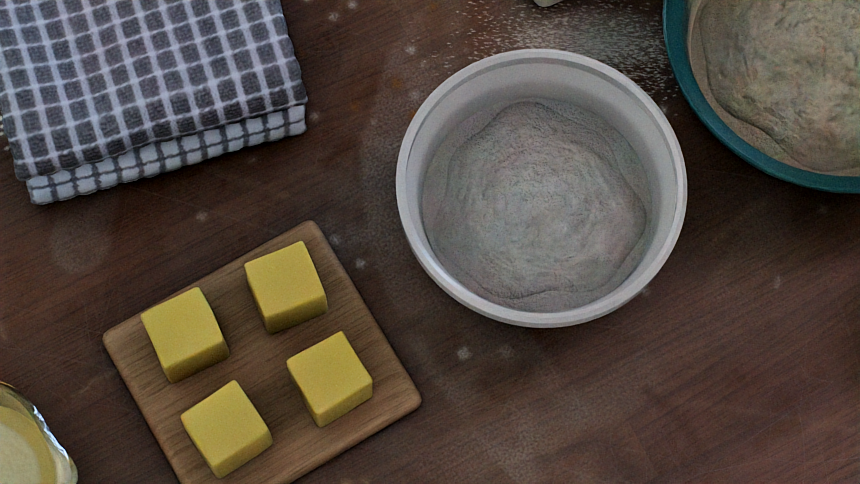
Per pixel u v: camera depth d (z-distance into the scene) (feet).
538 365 2.788
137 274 2.826
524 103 2.771
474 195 2.708
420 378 2.777
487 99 2.749
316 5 2.993
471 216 2.695
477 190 2.714
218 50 2.714
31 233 2.846
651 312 2.821
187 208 2.866
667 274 2.843
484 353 2.793
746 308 2.826
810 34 2.775
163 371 2.733
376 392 2.728
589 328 2.810
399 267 2.838
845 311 2.827
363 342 2.754
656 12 3.001
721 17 2.826
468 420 2.756
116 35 2.721
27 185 2.759
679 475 2.733
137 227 2.853
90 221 2.855
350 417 2.714
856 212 2.885
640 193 2.726
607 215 2.700
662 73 2.963
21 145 2.662
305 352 2.649
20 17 2.712
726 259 2.853
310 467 2.695
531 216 2.691
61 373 2.769
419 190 2.690
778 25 2.797
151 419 2.709
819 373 2.792
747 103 2.772
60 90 2.683
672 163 2.661
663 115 2.667
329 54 2.963
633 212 2.708
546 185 2.704
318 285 2.685
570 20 2.993
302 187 2.882
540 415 2.761
